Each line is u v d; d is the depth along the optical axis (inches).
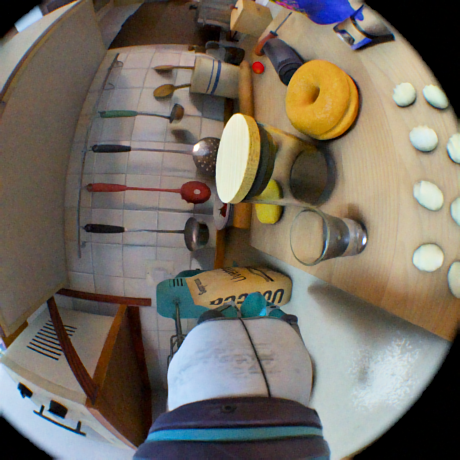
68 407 4.50
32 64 3.78
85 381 5.78
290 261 8.04
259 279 8.52
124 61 15.05
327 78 3.23
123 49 14.46
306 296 7.40
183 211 19.15
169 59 16.30
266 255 11.68
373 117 2.98
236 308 4.69
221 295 7.68
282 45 5.13
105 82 13.91
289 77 5.45
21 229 8.92
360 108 3.40
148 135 17.40
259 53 8.50
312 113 4.44
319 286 6.67
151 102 16.90
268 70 8.90
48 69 6.02
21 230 8.92
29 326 9.51
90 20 5.67
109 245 17.84
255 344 2.13
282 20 5.03
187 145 18.42
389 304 2.61
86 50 9.45
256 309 4.65
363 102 3.15
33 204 10.46
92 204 16.96
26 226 9.61
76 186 16.29
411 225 2.25
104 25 12.06
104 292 18.16
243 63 11.79
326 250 3.32
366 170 3.86
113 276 18.31
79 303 17.53
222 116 18.80
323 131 4.58
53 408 3.42
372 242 3.72
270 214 8.92
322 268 5.90
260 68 9.15
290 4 1.98
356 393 2.36
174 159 18.32
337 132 4.36
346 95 3.07
